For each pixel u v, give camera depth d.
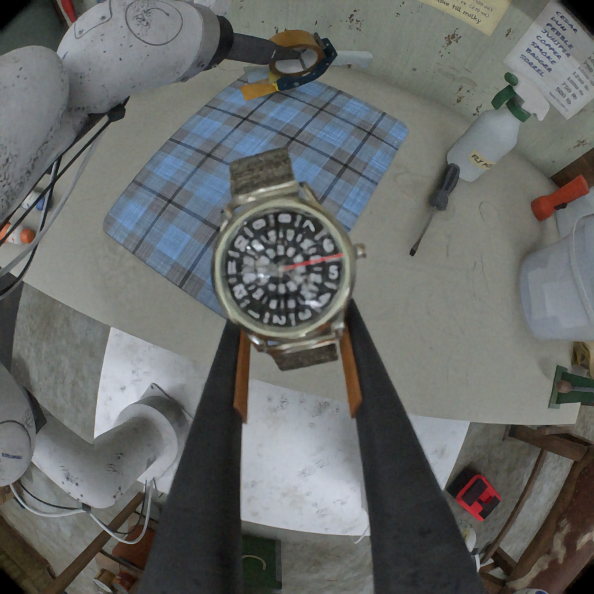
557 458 1.185
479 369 0.330
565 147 0.290
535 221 0.382
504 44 0.177
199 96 0.369
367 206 0.352
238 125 0.359
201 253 0.327
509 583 0.408
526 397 0.329
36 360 1.082
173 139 0.350
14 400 0.076
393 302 0.335
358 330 0.078
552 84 0.180
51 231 0.318
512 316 0.346
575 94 0.152
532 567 0.363
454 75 0.314
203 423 0.057
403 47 0.301
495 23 0.144
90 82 0.074
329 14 0.270
